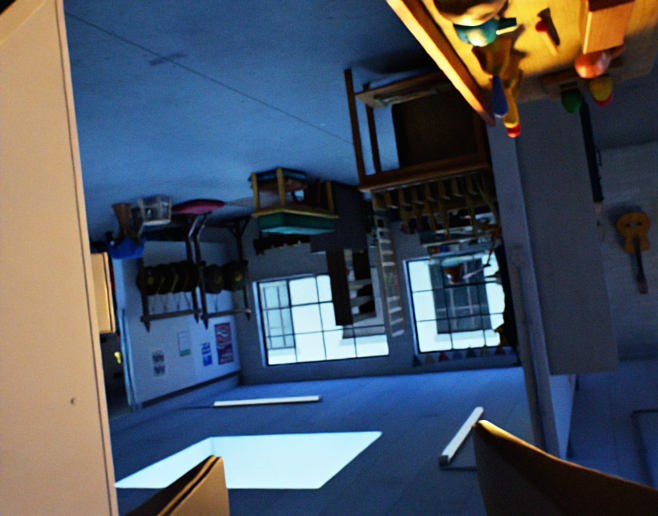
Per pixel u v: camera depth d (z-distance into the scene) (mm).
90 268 628
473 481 3871
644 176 7416
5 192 548
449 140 3810
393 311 8211
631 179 7470
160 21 2670
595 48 967
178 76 3333
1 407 514
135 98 3587
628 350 7475
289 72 3495
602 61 1086
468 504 3504
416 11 810
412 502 3650
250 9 2669
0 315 526
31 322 554
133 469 5280
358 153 3537
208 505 103
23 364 540
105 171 5290
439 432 5171
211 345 8909
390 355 8632
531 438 4075
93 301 625
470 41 890
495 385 6878
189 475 103
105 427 615
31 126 585
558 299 3140
